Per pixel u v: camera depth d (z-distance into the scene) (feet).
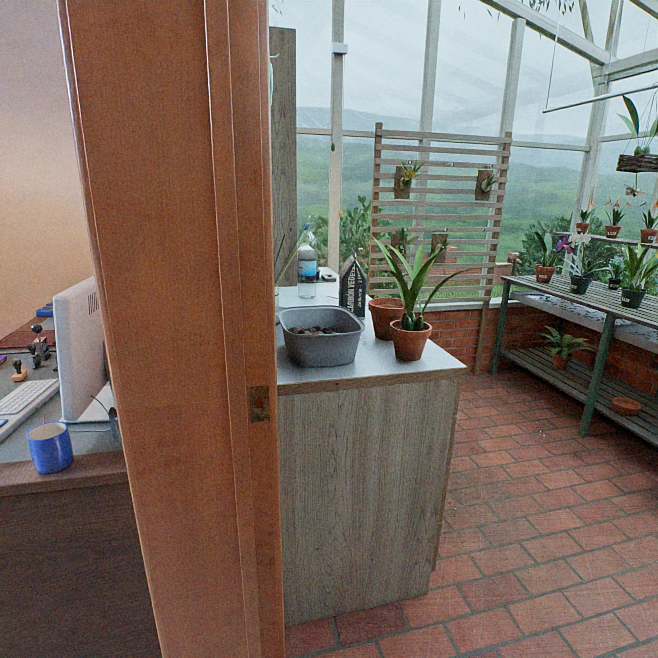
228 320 2.248
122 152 1.914
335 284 7.347
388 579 4.575
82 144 1.880
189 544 2.690
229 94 1.912
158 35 1.804
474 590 4.883
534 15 8.120
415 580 4.690
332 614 4.539
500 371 11.128
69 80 1.791
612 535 5.697
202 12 1.816
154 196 2.006
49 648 3.507
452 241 9.449
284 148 5.048
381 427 3.892
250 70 1.935
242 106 1.976
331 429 3.764
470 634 4.374
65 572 3.308
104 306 2.126
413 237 8.805
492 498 6.423
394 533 4.370
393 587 4.638
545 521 5.958
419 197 9.131
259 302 2.299
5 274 7.625
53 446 3.007
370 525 4.250
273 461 2.667
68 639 3.525
